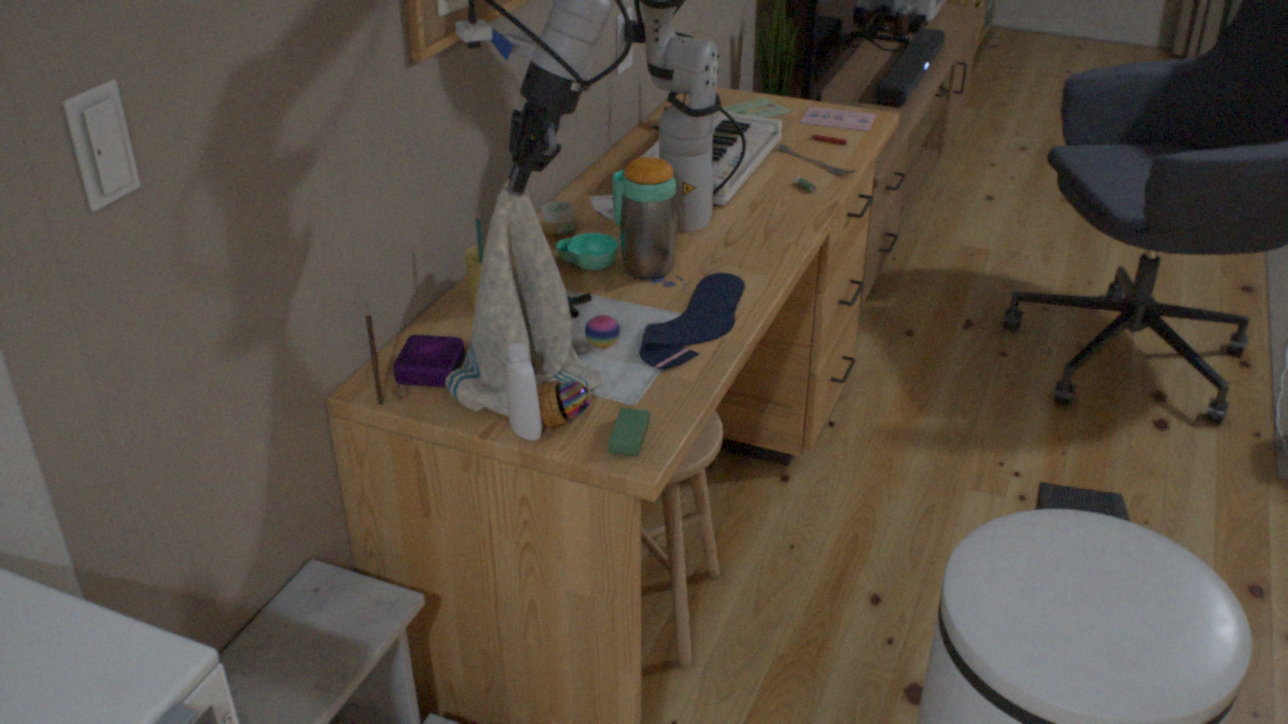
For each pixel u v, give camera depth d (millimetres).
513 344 1537
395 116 1694
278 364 1563
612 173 2325
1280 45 2704
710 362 1751
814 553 2470
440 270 1904
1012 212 3840
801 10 3566
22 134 1115
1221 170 2475
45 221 1162
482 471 1622
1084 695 1251
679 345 1780
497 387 1663
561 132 2210
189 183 1339
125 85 1221
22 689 926
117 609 1371
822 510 2586
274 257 1509
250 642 1579
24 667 946
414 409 1651
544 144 1494
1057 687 1261
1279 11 2706
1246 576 2402
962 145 4311
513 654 1795
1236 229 2569
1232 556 2453
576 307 1885
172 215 1325
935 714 1433
